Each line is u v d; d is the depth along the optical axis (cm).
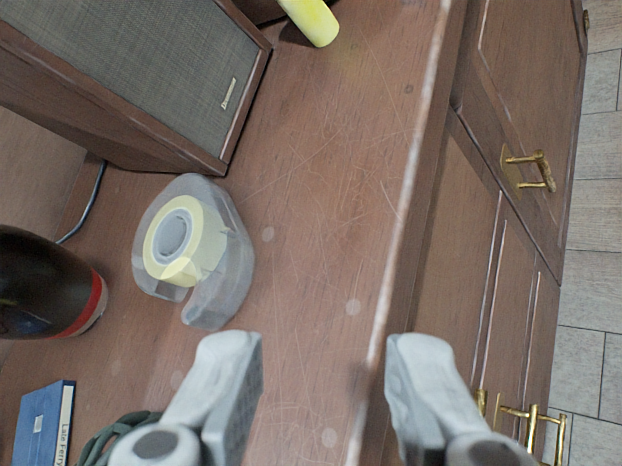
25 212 48.9
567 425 80.7
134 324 36.4
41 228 50.2
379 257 25.5
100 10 27.0
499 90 46.0
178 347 32.6
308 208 29.8
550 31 63.5
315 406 24.7
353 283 25.9
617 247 85.4
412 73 28.6
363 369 23.8
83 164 52.0
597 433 77.9
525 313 56.6
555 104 68.7
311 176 30.6
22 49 24.0
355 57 32.0
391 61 29.9
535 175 60.6
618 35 98.4
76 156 52.8
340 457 22.9
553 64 66.2
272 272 29.8
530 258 57.3
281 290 28.8
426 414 7.6
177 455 6.7
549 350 70.5
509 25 47.7
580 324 84.6
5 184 47.3
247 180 34.3
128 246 40.8
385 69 30.0
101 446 27.1
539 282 62.3
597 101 96.4
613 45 98.3
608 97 95.3
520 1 50.6
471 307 40.1
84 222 47.1
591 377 81.0
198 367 9.0
